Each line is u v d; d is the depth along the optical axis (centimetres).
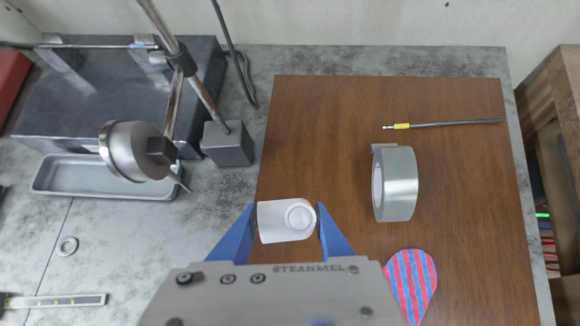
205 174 42.7
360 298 11.3
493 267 35.9
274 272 12.6
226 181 42.1
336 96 46.0
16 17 50.3
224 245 16.8
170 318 10.0
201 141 40.0
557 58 48.0
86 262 39.0
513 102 44.2
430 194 39.6
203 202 41.2
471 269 36.0
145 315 10.1
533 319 33.7
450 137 42.4
